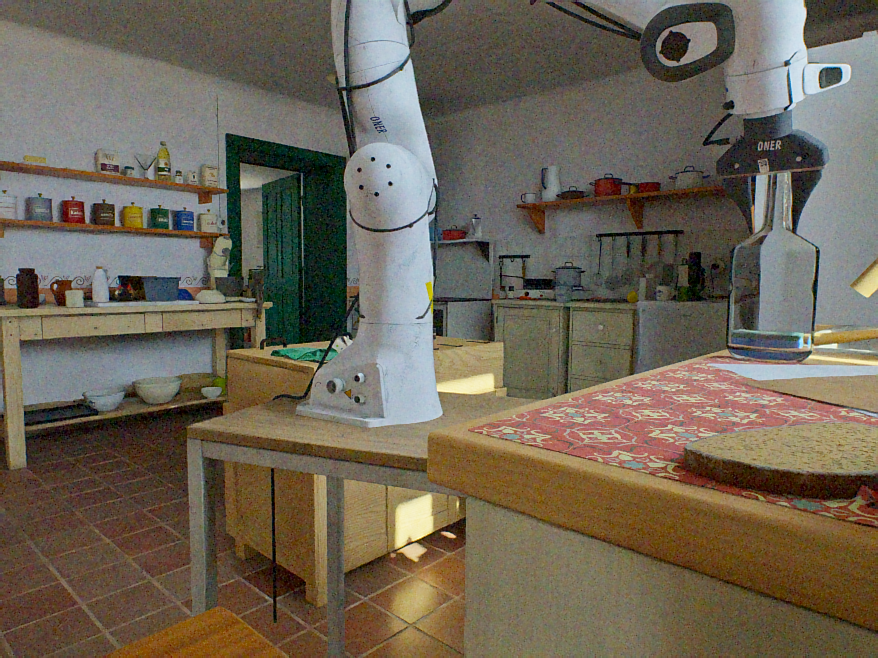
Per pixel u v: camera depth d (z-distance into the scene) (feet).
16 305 10.403
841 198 6.206
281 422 2.691
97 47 11.711
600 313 11.948
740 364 2.522
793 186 2.449
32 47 11.037
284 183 18.144
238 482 6.429
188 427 2.602
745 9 2.151
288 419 2.749
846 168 6.162
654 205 12.810
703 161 12.067
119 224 12.369
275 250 19.012
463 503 7.071
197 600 2.664
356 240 2.696
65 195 11.599
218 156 13.857
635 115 12.976
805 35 10.689
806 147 2.337
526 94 14.567
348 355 2.789
